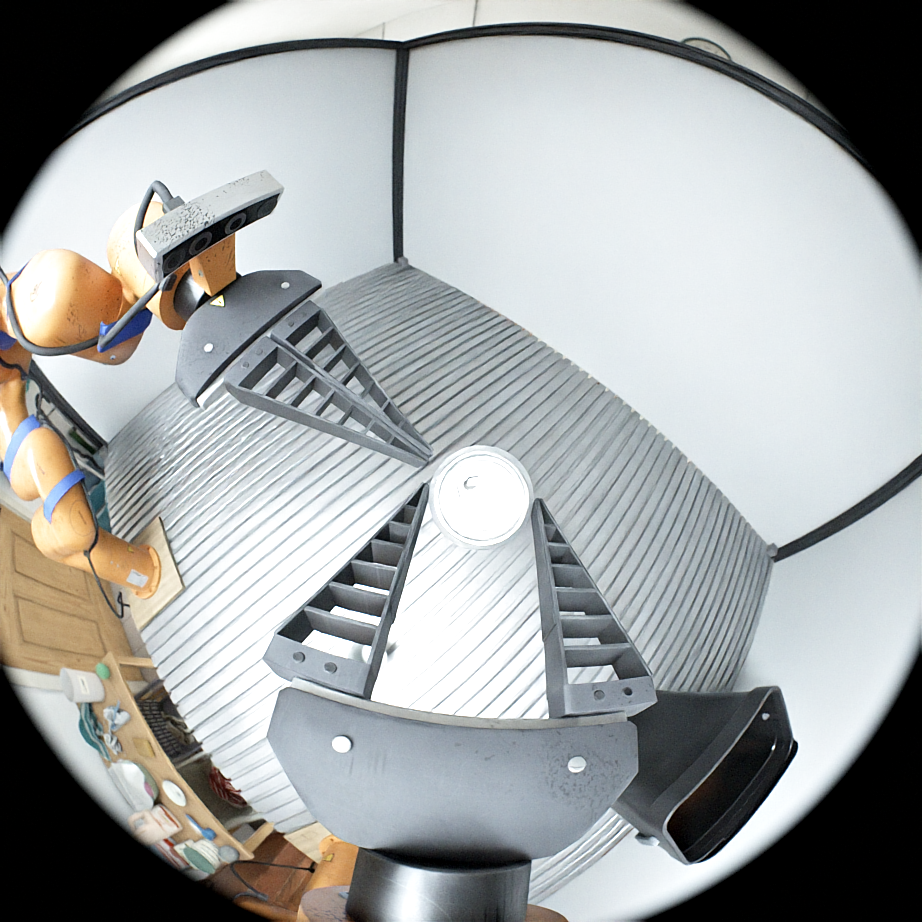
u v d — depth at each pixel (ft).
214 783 1.512
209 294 0.453
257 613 1.442
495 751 0.206
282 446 2.040
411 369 2.494
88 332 0.328
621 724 0.225
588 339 2.456
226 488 1.819
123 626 2.826
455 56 1.076
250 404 0.540
